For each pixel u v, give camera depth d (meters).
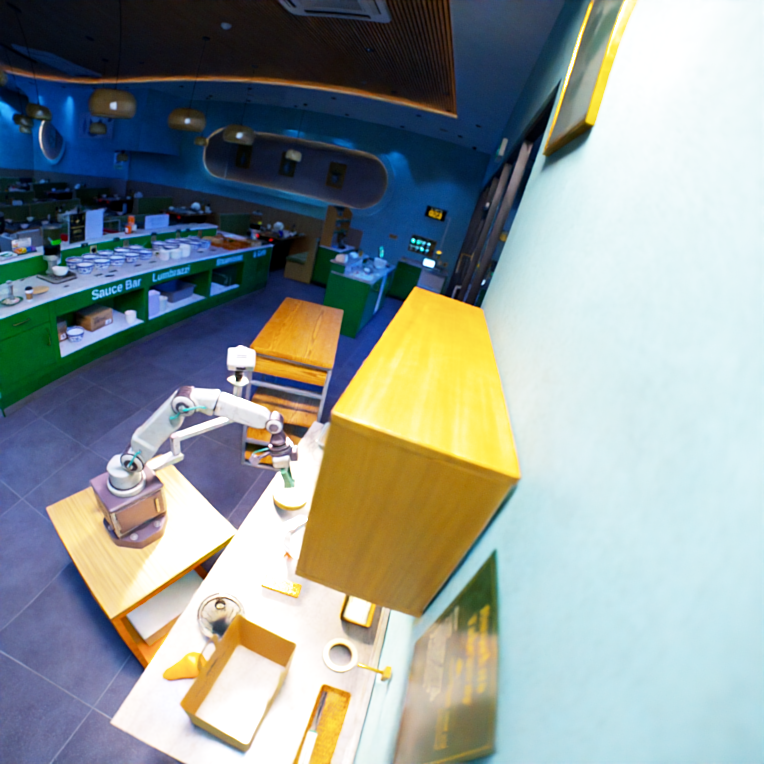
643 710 0.133
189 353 3.549
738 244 0.178
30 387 2.192
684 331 0.228
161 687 0.625
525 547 0.372
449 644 0.434
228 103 6.689
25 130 6.893
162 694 0.611
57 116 6.064
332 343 2.325
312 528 0.579
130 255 3.106
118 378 2.851
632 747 0.129
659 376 0.247
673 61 0.286
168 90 5.764
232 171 7.385
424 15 2.031
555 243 0.642
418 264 7.360
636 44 0.391
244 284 5.126
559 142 0.742
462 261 4.995
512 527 0.427
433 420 0.514
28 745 0.851
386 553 0.567
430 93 3.955
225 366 3.528
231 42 3.145
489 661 0.313
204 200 7.797
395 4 1.928
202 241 4.232
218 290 4.679
